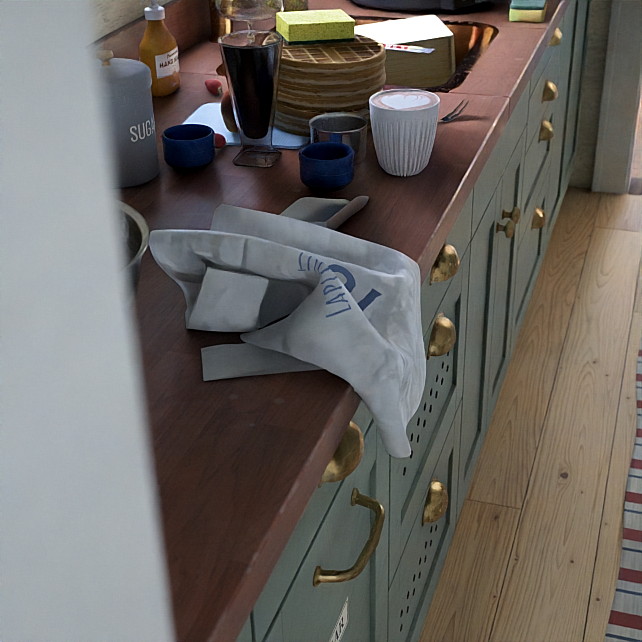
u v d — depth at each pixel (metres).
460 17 2.101
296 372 0.971
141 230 0.960
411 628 1.700
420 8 2.109
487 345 2.075
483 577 2.029
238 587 0.732
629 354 2.720
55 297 0.164
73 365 0.172
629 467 2.314
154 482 0.835
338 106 1.485
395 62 1.885
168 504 0.811
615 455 2.352
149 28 1.665
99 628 0.194
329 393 0.939
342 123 1.454
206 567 0.750
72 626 0.184
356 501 1.158
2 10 0.141
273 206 1.305
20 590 0.166
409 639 1.680
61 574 0.178
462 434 1.914
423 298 1.393
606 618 1.930
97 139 0.181
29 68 0.149
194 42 1.973
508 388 2.597
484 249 1.915
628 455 2.351
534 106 2.275
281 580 0.947
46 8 0.151
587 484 2.266
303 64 1.438
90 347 0.177
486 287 2.003
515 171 2.121
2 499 0.157
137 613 0.210
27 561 0.167
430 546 1.784
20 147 0.149
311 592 1.053
